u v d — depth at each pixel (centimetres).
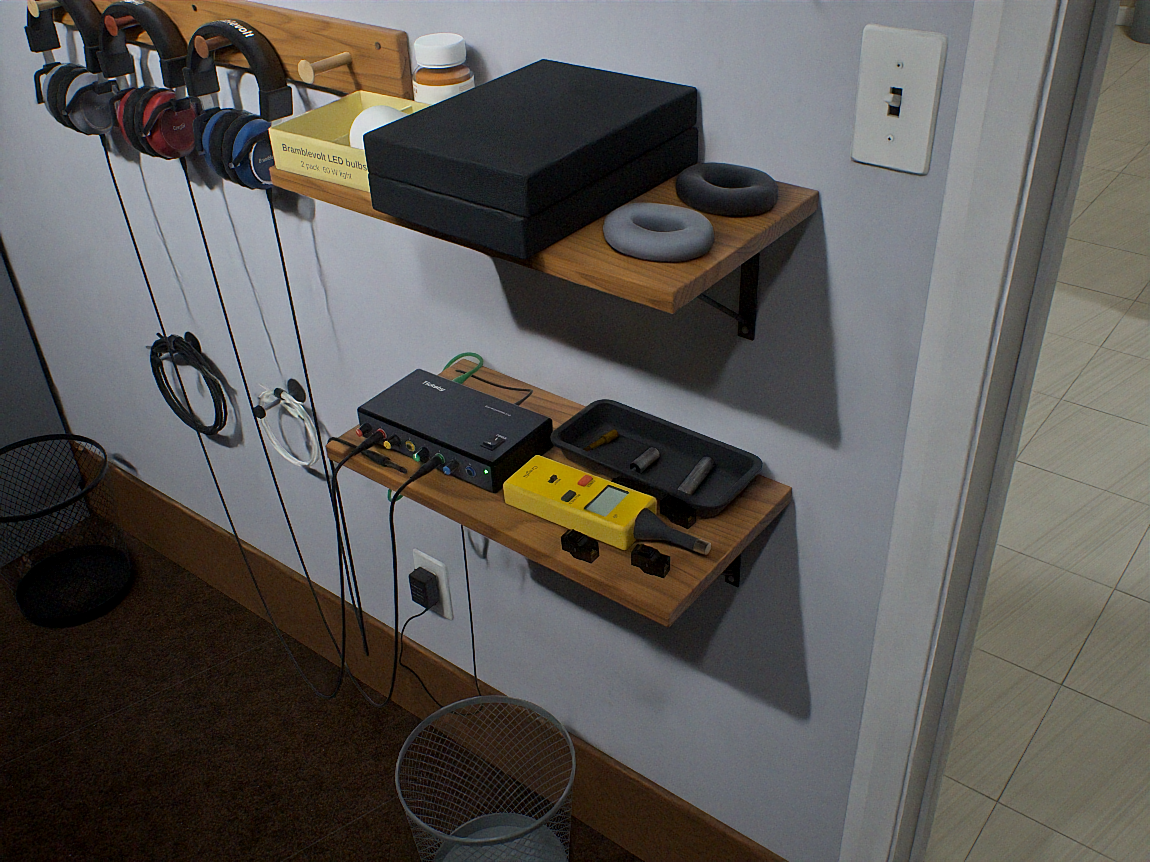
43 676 209.3
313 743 193.9
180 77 143.7
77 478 243.2
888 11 88.1
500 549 158.2
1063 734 189.5
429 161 91.2
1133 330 298.3
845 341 105.4
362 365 157.8
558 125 94.5
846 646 124.5
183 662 210.9
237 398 185.5
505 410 124.1
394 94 124.9
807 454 114.8
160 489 223.8
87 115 158.2
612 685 156.9
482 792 184.2
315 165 104.9
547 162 87.7
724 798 153.0
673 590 105.7
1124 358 286.9
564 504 112.1
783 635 130.1
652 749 158.3
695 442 121.3
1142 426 262.1
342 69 128.3
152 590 227.9
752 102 99.5
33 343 228.8
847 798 136.8
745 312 110.5
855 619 121.7
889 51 89.1
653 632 145.3
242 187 155.4
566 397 133.9
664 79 104.1
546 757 176.1
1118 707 193.8
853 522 115.3
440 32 118.7
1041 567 223.7
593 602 150.4
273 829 179.8
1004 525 234.7
